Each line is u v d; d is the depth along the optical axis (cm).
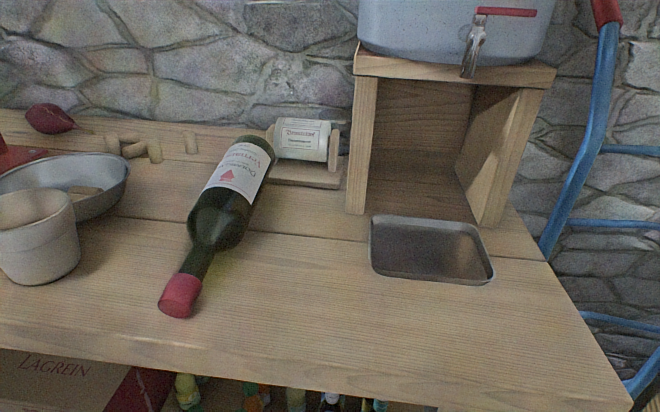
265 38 77.5
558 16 69.6
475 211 57.7
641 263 96.0
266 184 64.4
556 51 72.6
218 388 93.1
